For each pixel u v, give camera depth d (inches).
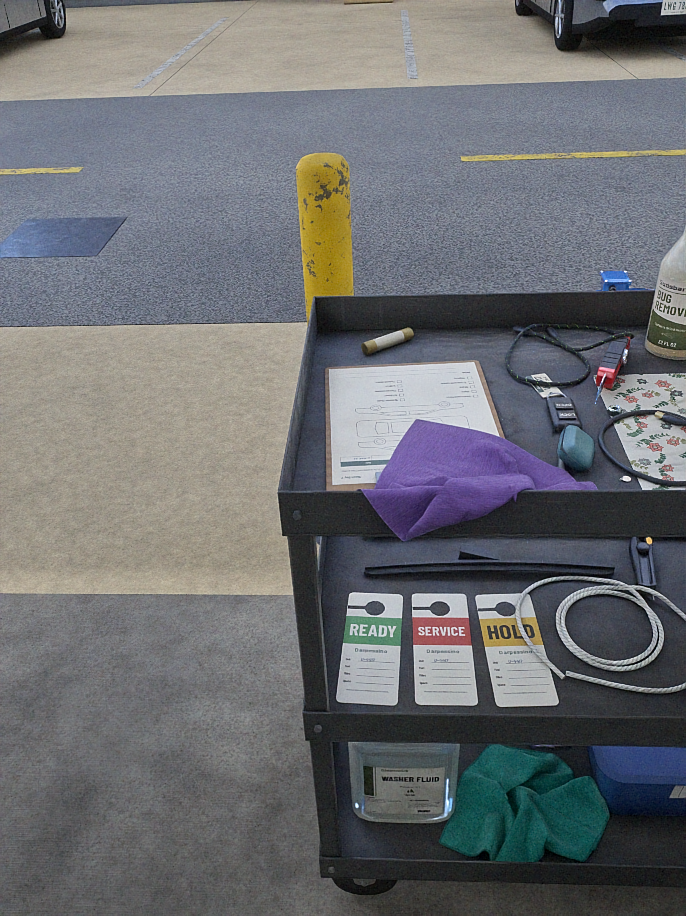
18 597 82.86
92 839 61.12
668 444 38.82
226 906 56.66
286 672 73.45
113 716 70.27
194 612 80.09
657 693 44.81
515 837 52.69
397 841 53.66
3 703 71.91
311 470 38.37
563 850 52.00
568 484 35.51
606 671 46.19
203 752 66.94
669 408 41.43
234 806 62.86
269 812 62.33
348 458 38.81
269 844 60.23
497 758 57.61
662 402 41.93
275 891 57.37
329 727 42.55
